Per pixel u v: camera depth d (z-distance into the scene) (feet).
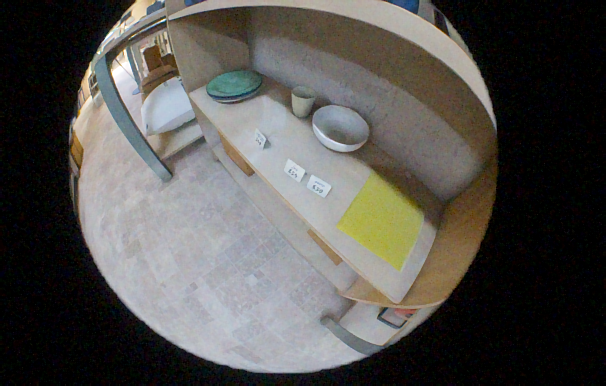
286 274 2.172
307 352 1.270
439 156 1.111
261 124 1.669
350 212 1.140
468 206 0.692
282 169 1.355
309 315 1.760
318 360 1.081
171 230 2.440
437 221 1.042
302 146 1.508
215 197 2.892
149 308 1.358
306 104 1.568
